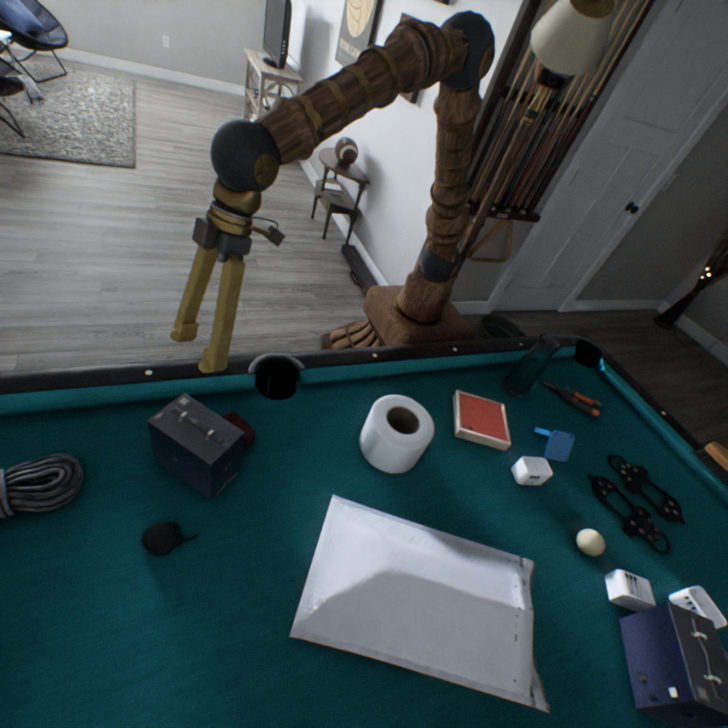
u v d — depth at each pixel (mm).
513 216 2300
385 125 2626
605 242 2941
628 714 705
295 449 906
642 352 3270
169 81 5051
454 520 885
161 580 664
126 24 4576
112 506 723
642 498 1082
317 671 633
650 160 2508
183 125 4129
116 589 639
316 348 2274
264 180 556
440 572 717
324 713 599
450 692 659
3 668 545
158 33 4722
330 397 1043
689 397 2966
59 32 3982
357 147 2820
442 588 696
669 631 709
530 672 657
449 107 875
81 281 2158
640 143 2366
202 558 702
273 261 2786
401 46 647
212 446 713
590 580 869
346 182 3242
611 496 1058
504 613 686
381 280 2808
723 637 857
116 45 4672
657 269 3473
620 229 2876
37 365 1731
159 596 647
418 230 2378
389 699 632
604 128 2197
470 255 2487
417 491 913
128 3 4462
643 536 982
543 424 1189
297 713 591
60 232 2401
